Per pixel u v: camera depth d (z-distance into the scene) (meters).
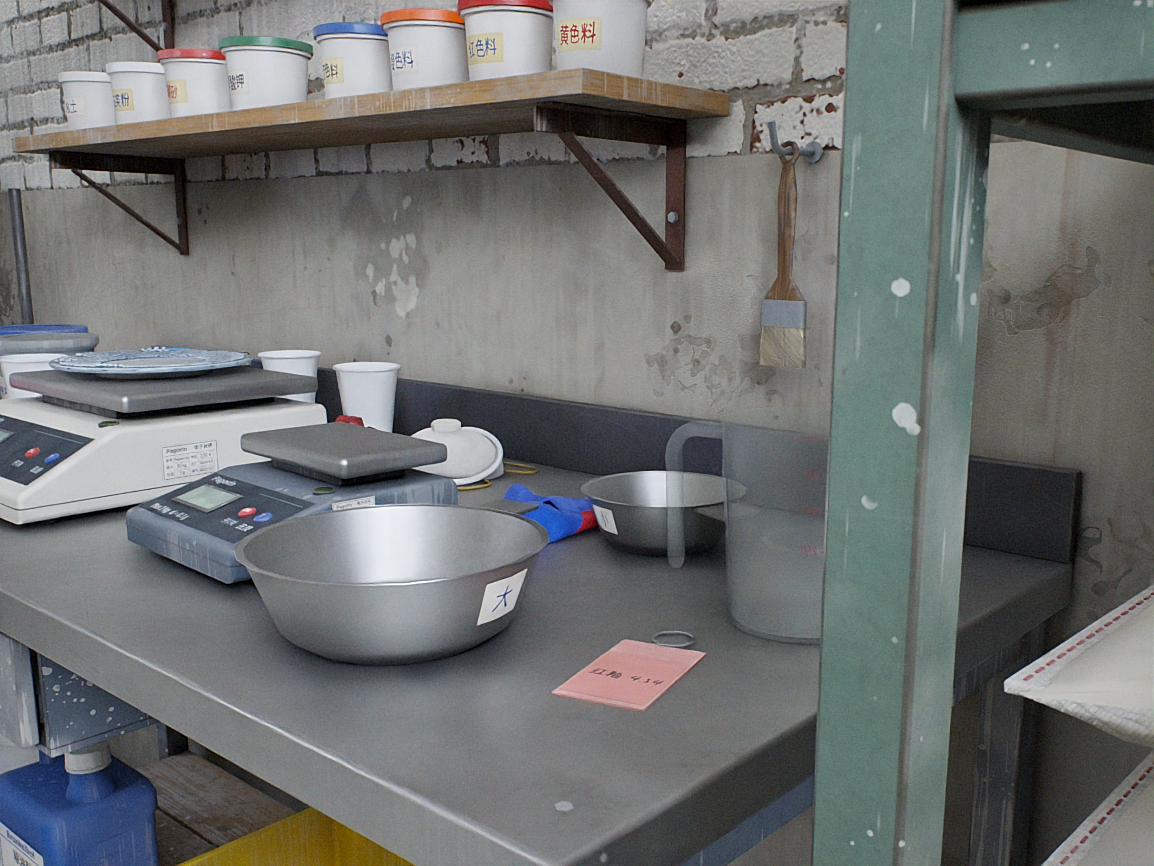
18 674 0.983
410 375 1.516
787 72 1.080
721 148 1.142
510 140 1.334
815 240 1.083
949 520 0.409
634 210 1.118
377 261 1.525
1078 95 0.345
